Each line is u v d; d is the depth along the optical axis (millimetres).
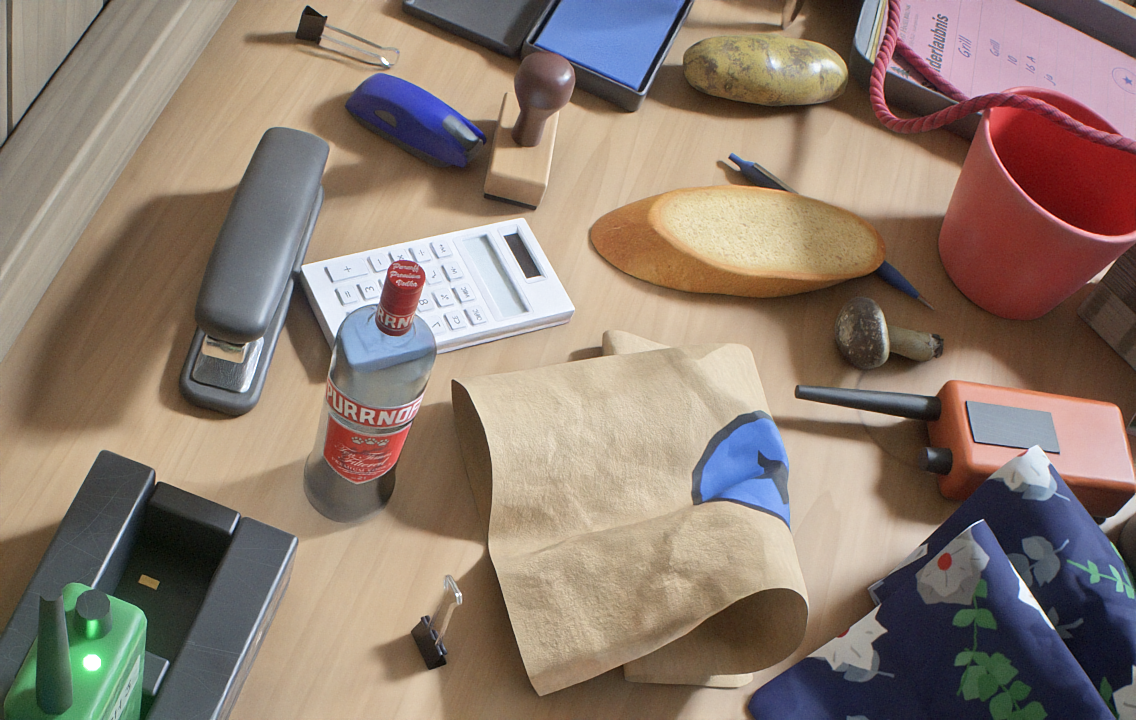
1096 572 705
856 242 854
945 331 865
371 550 740
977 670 712
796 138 913
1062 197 879
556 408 757
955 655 718
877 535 794
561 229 846
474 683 719
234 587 673
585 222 852
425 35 897
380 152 850
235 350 726
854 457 813
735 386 785
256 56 868
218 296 717
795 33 957
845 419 823
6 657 633
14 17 658
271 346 772
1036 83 975
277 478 749
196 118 840
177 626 694
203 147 831
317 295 785
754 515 719
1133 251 836
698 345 799
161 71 776
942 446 807
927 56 964
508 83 890
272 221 743
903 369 846
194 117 840
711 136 900
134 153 822
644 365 787
